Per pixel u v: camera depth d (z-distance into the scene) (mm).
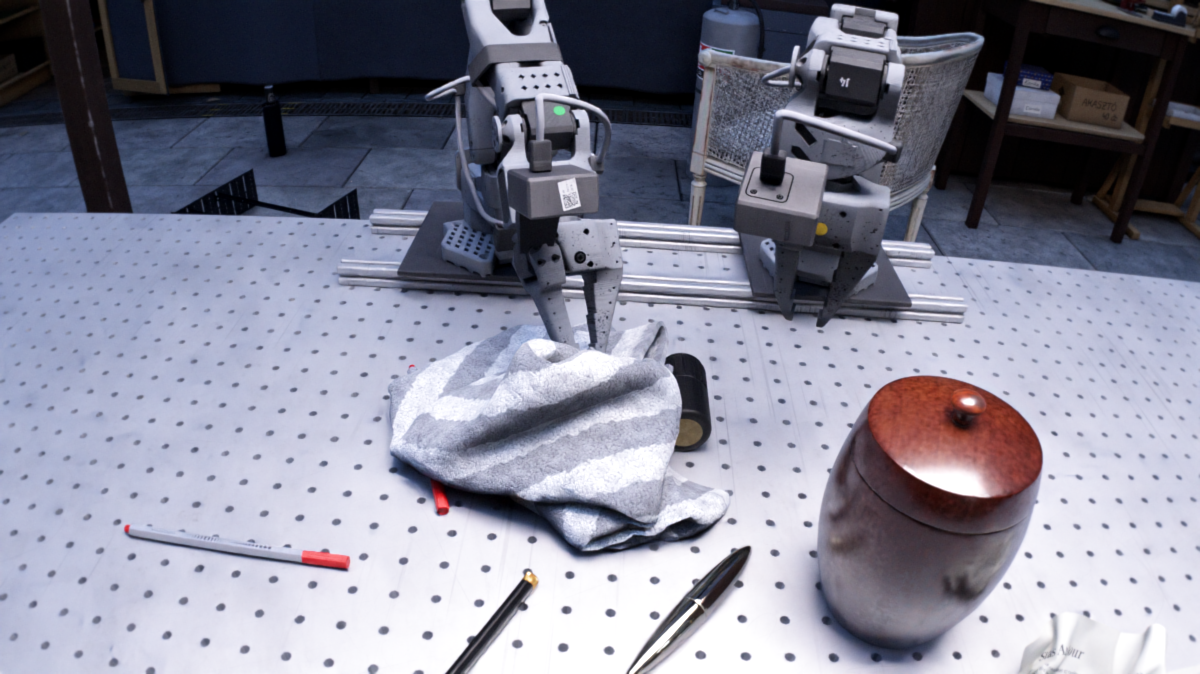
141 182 2710
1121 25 2188
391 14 3343
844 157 427
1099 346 679
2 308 654
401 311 677
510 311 685
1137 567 455
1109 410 597
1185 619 416
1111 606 429
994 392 613
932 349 662
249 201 2320
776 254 482
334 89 3647
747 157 1918
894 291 691
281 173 2779
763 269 712
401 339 642
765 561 465
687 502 463
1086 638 380
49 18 1357
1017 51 2268
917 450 349
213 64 3479
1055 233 2663
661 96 3680
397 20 3360
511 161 500
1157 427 579
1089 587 443
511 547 467
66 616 392
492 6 560
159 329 638
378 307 681
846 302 679
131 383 575
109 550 437
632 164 2936
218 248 761
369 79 3546
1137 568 454
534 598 436
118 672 368
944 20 2652
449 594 435
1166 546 469
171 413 549
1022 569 458
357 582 437
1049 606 432
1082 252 2548
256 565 441
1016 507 335
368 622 415
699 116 1972
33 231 788
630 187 2755
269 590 427
